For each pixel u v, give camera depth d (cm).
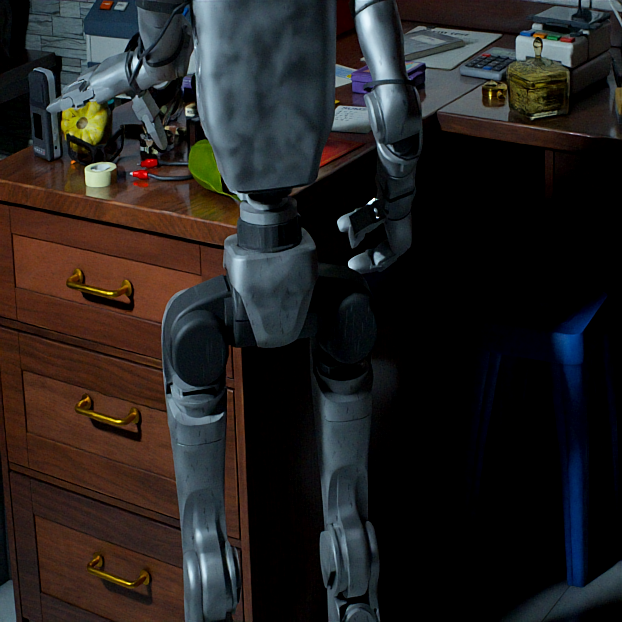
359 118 293.9
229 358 255.3
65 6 421.7
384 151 228.9
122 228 262.2
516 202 357.5
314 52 222.3
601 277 349.4
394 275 294.2
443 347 377.3
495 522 339.9
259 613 266.9
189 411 238.2
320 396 243.3
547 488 351.7
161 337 262.6
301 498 274.5
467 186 363.8
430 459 367.0
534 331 310.1
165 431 267.4
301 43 221.3
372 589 247.7
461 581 319.9
